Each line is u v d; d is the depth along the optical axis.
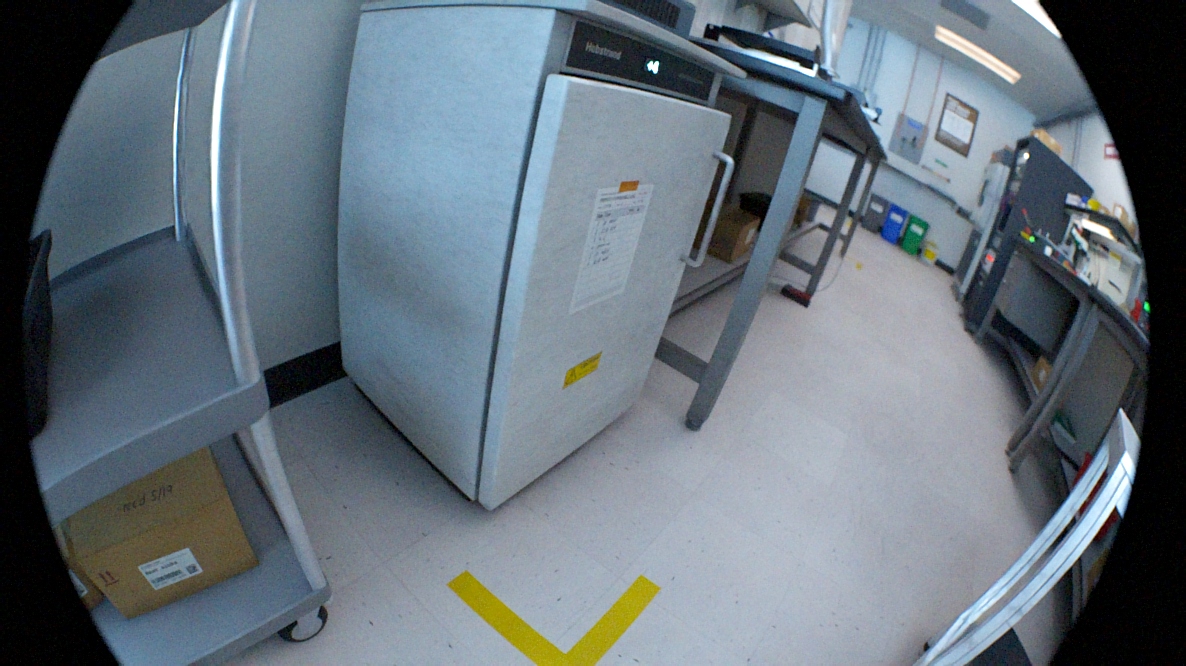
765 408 1.404
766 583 0.863
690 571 0.867
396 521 0.815
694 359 1.189
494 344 0.670
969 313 2.848
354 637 0.595
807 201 2.831
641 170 0.665
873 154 2.311
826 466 1.225
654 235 0.804
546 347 0.701
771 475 1.154
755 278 1.009
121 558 0.295
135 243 0.446
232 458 0.636
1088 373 1.514
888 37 4.259
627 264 0.776
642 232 0.763
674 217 0.833
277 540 0.554
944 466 1.333
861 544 0.986
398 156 0.671
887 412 1.555
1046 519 1.131
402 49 0.596
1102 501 0.230
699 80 0.746
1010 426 1.745
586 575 0.820
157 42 0.359
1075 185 1.787
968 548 0.994
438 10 0.530
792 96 0.830
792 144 0.859
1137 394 0.766
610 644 0.704
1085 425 1.381
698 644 0.726
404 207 0.697
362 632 0.608
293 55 0.615
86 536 0.255
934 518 1.097
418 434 0.892
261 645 0.508
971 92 3.803
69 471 0.163
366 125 0.705
